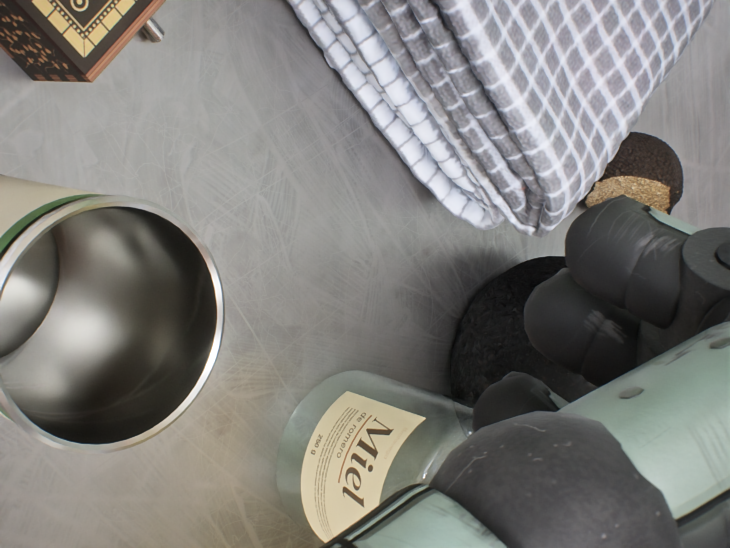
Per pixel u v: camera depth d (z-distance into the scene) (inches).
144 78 15.43
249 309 17.08
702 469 3.62
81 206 10.80
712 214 24.49
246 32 16.36
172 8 15.55
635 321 6.49
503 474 3.53
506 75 15.66
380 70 16.69
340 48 17.06
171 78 15.69
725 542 3.66
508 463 3.56
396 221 18.71
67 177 14.92
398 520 3.52
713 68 23.76
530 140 16.24
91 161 15.11
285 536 18.16
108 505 16.01
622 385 4.01
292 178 17.24
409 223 18.90
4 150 14.33
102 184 15.25
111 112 15.19
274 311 17.38
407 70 16.35
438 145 17.56
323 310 18.00
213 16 15.97
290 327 17.62
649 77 18.09
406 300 19.11
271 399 17.59
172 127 15.81
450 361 19.82
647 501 3.51
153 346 12.75
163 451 16.47
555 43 16.64
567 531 3.39
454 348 19.63
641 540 3.45
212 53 16.05
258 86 16.62
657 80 18.41
